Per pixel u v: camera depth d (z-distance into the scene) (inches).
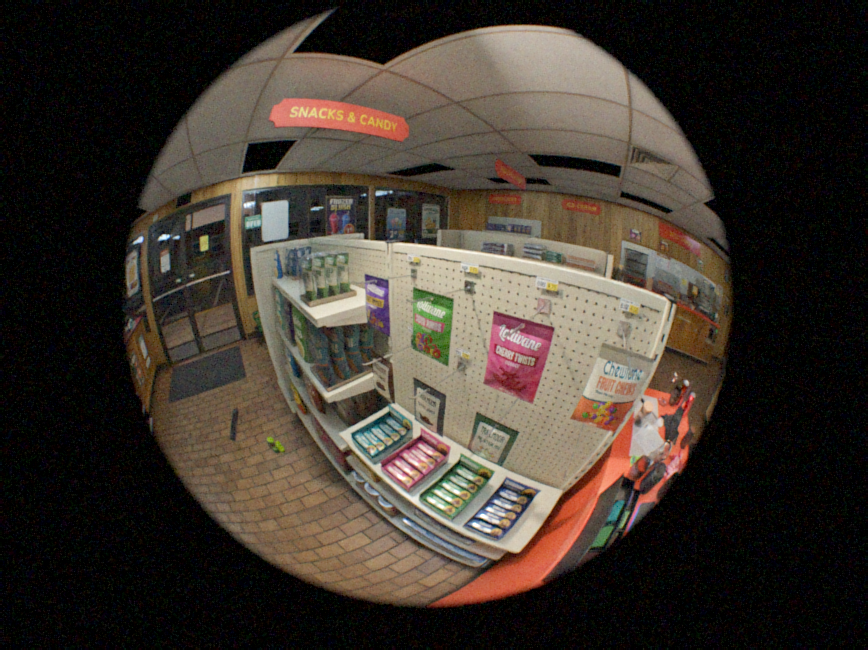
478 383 27.65
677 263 80.52
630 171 49.80
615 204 114.78
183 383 47.80
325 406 44.24
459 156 97.06
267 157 63.62
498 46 14.98
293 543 14.63
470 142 75.49
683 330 67.79
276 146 55.82
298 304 32.48
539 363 14.90
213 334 83.39
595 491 11.63
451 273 26.80
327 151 78.93
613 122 25.08
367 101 40.84
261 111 27.22
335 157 89.99
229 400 55.86
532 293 20.65
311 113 28.71
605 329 16.02
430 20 8.74
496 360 17.17
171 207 38.80
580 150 55.56
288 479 36.17
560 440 20.48
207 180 52.34
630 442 15.38
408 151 91.23
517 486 20.51
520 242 96.88
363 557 18.33
